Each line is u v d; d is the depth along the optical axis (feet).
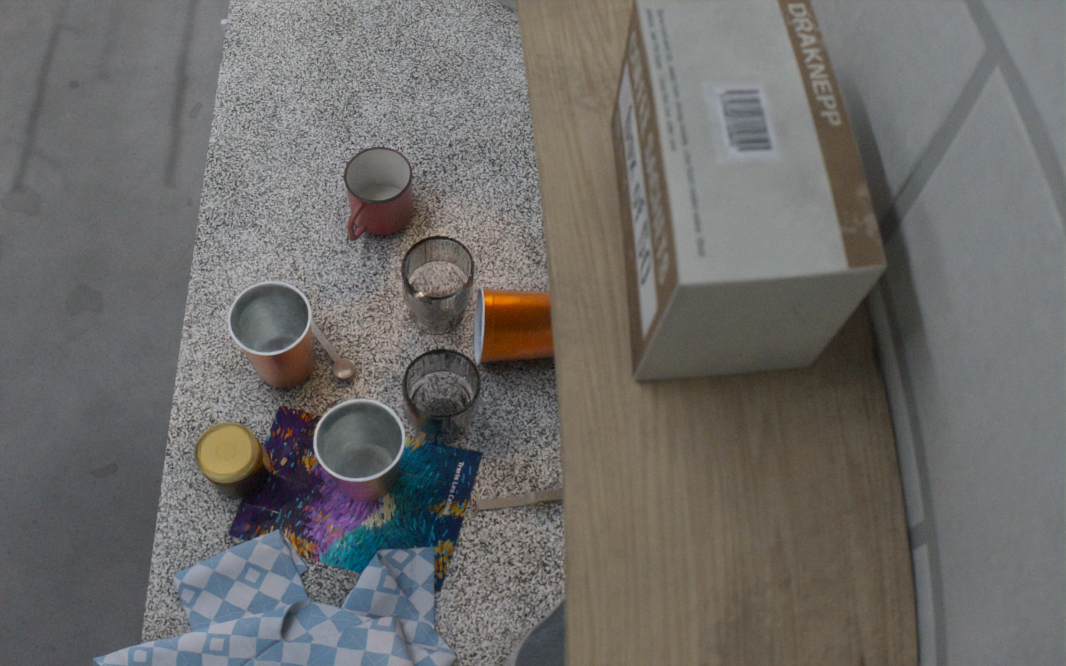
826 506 1.340
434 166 3.947
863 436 1.416
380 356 3.363
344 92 4.318
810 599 1.216
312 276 3.663
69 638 5.050
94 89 8.597
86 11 9.370
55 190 7.827
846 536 1.282
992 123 1.183
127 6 9.326
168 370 6.487
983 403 1.100
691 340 1.483
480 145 3.982
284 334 3.464
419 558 2.757
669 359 1.547
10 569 5.451
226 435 2.988
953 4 1.321
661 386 1.615
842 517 1.312
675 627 1.260
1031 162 1.055
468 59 4.337
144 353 6.613
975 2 1.247
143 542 5.537
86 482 5.906
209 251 3.821
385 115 4.186
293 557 2.829
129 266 7.185
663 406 1.584
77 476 5.946
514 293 3.200
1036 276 1.005
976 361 1.151
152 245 7.298
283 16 4.728
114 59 8.832
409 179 3.601
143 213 7.533
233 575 2.783
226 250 3.812
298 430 3.193
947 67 1.347
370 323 3.471
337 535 2.874
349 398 3.259
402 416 3.172
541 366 3.211
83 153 8.075
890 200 1.569
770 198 1.410
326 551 2.836
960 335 1.222
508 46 4.352
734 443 1.490
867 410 1.451
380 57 4.434
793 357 1.524
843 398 1.487
